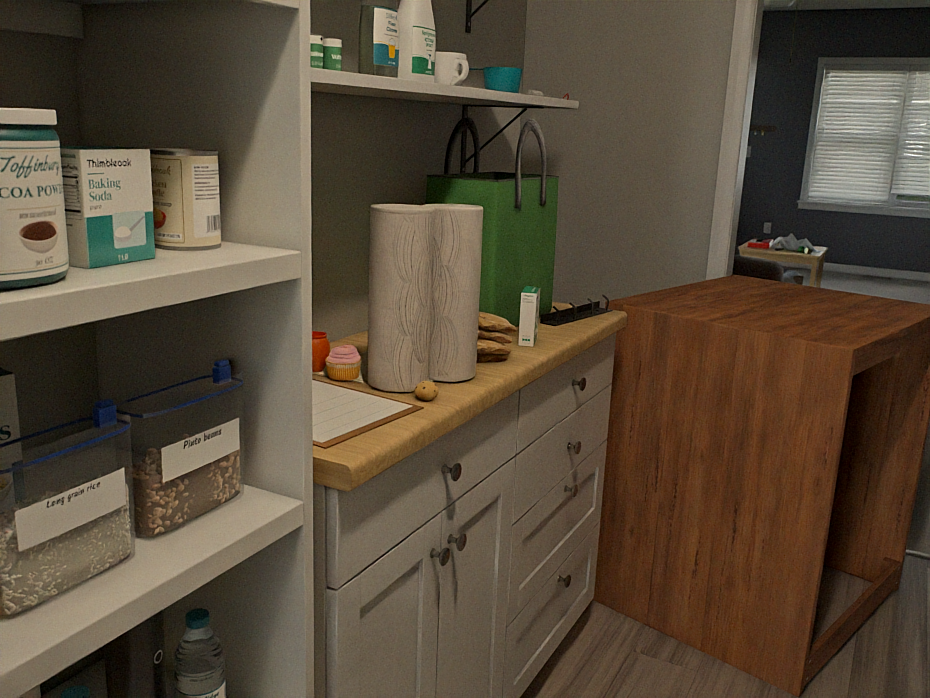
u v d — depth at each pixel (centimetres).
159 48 105.3
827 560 281.7
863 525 271.8
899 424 259.6
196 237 98.2
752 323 215.4
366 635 129.1
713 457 220.8
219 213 101.0
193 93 104.3
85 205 83.0
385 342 141.1
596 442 217.2
